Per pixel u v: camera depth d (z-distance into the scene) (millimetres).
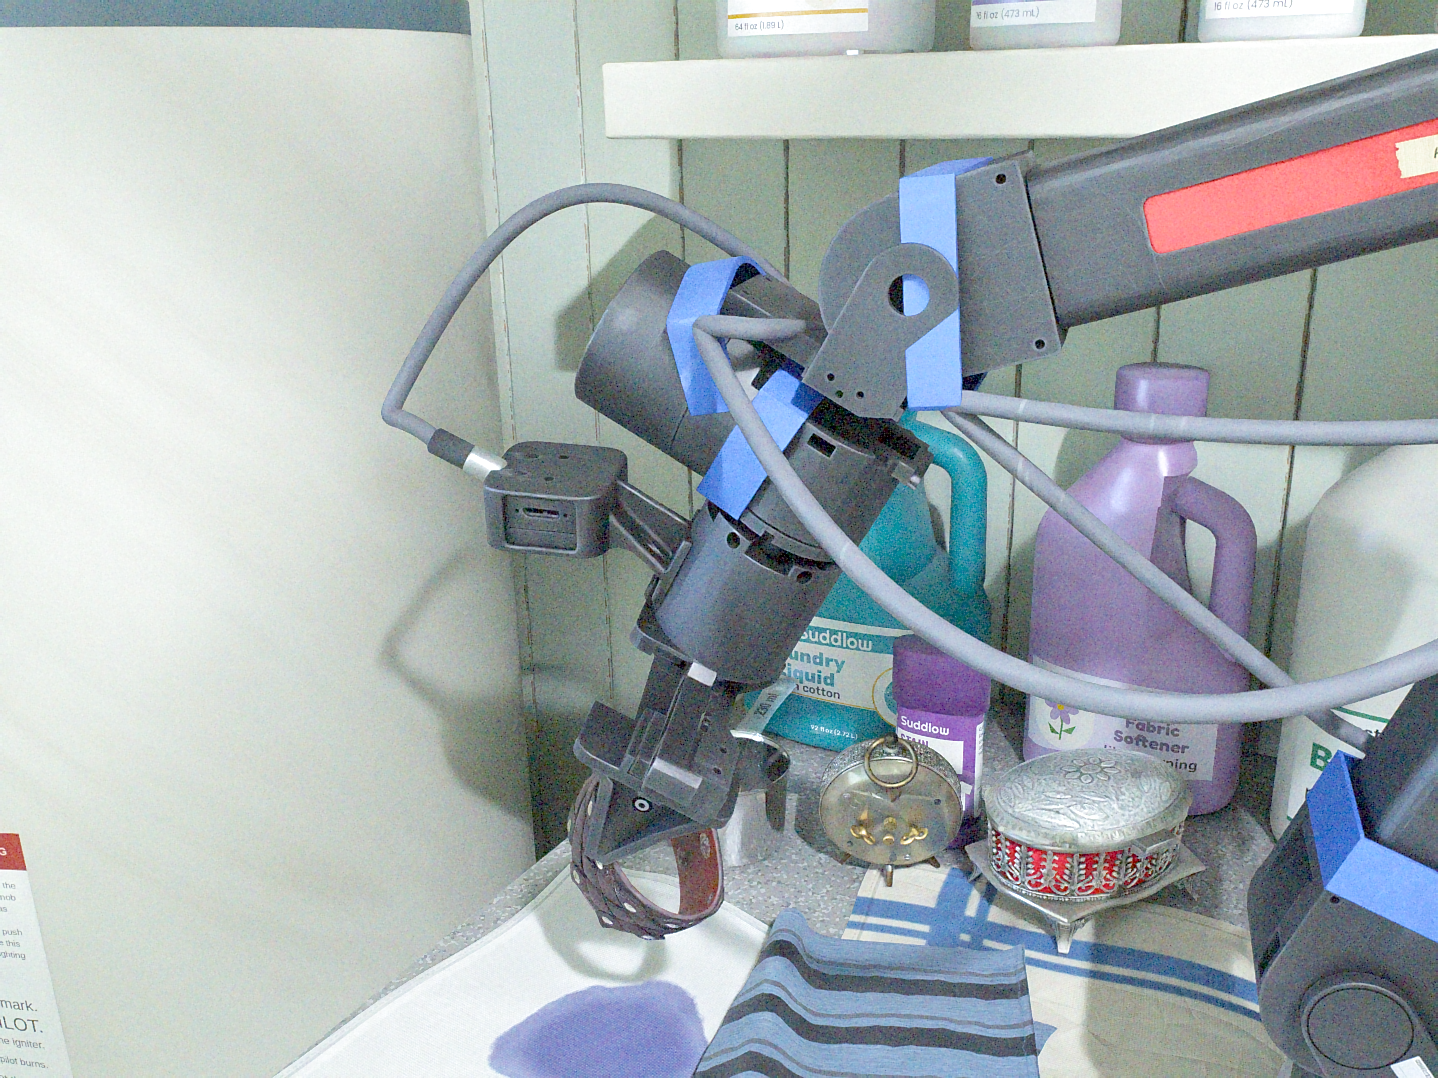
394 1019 663
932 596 862
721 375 413
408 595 807
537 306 1100
